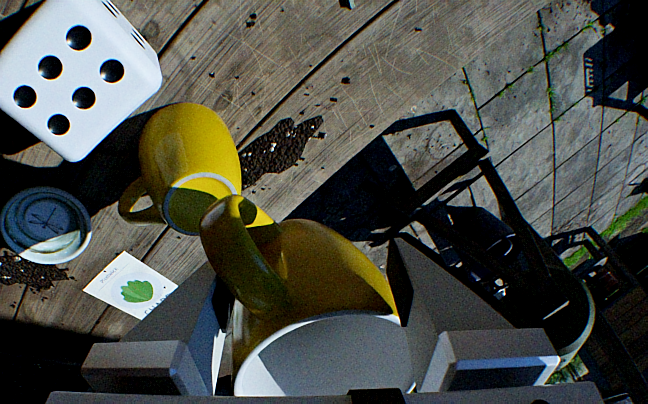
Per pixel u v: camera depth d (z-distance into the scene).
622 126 1.190
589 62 0.853
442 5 0.202
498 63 0.899
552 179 1.531
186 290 0.111
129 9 0.174
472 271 1.253
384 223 1.578
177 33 0.203
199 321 0.099
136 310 0.461
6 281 0.343
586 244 2.293
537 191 1.603
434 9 0.206
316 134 0.311
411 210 1.125
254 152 0.311
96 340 0.493
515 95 1.029
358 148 0.336
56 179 0.273
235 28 0.207
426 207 1.546
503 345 0.066
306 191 0.373
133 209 0.331
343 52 0.240
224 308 0.118
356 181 1.320
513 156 1.337
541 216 1.835
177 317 0.100
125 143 0.268
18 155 0.239
